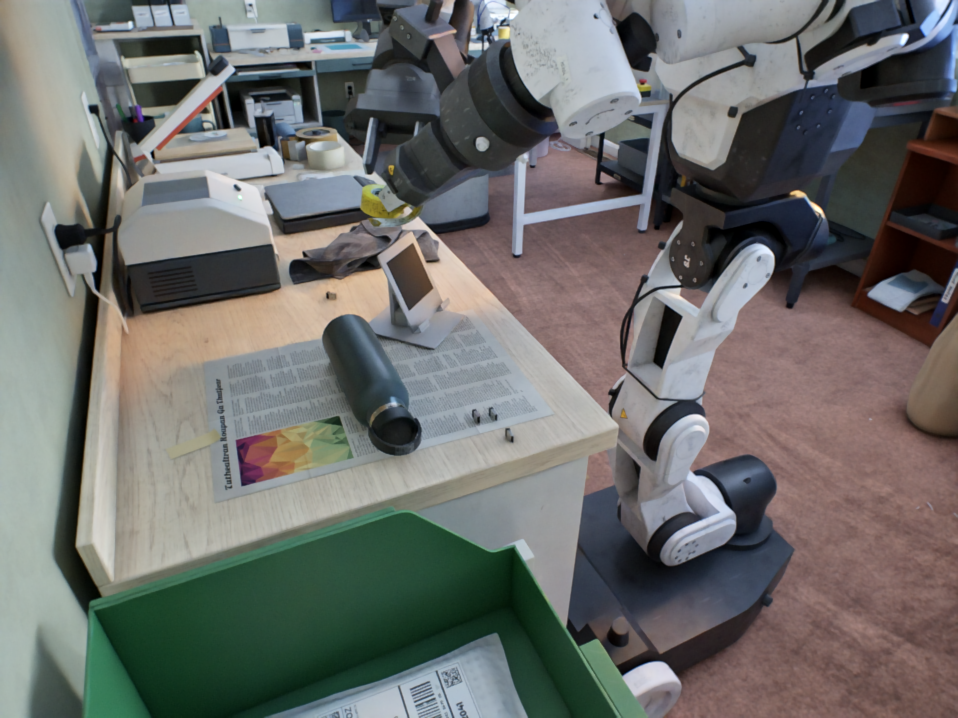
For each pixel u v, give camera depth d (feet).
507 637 2.404
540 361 3.090
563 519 2.899
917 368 8.339
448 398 2.837
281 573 1.906
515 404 2.806
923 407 7.109
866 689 4.792
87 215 3.788
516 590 2.405
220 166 5.091
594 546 5.199
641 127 14.813
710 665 4.944
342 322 2.915
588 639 4.412
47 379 2.267
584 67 1.526
